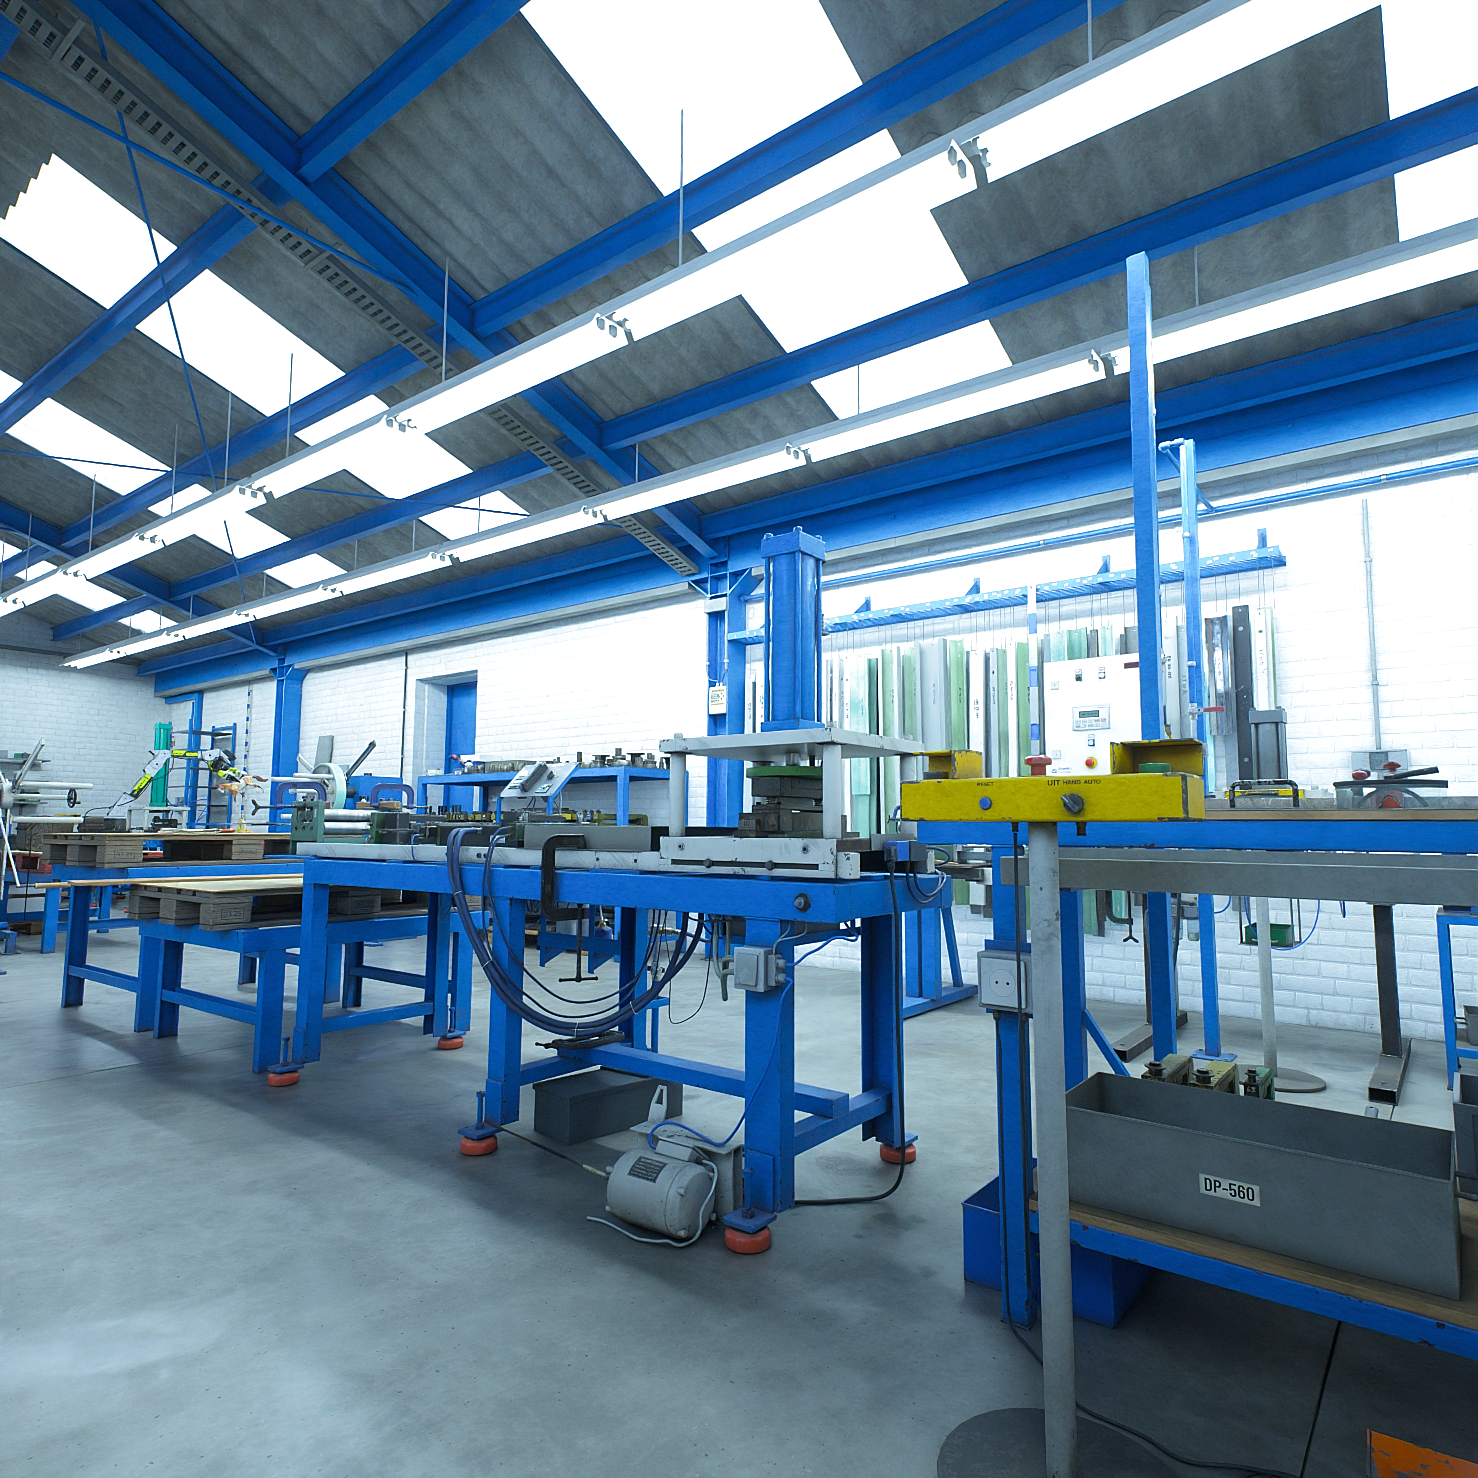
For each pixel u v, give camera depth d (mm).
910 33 3382
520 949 2728
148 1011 4152
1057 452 4968
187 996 3857
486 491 6459
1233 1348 1657
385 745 9509
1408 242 3304
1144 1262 1598
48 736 11765
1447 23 3138
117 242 5342
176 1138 2728
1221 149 3533
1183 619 4899
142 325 5996
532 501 6855
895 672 5679
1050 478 5184
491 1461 1348
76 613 11244
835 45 3501
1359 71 3245
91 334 5929
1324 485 4555
